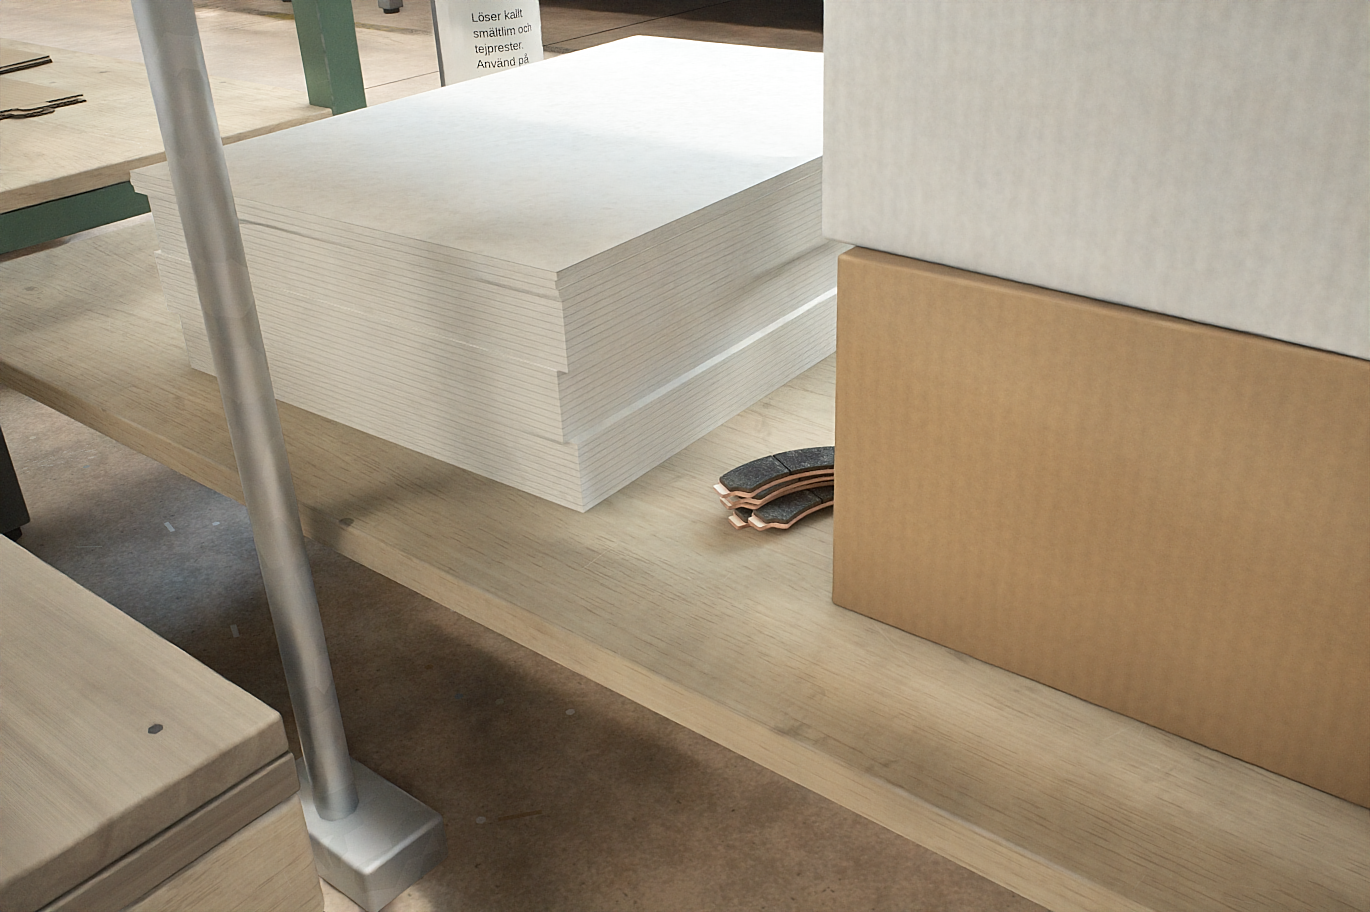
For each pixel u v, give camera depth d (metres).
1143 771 0.436
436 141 0.749
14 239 1.163
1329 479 0.381
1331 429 0.375
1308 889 0.388
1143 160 0.383
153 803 0.529
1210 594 0.420
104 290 0.901
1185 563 0.421
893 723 0.462
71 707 0.579
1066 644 0.463
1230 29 0.353
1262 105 0.355
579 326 0.567
